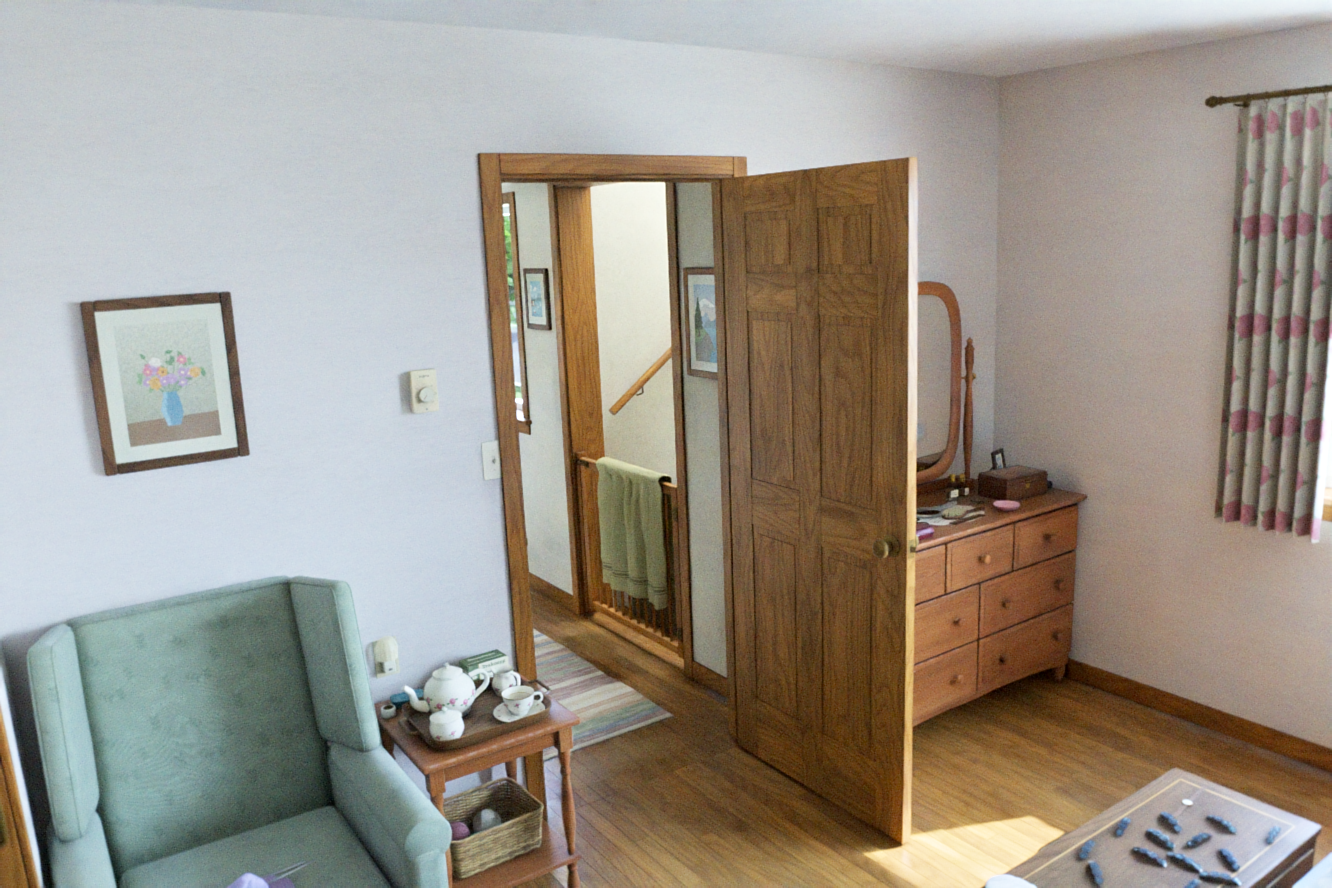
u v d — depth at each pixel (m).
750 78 3.308
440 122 2.739
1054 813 3.174
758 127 3.355
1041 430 4.093
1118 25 3.015
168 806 2.437
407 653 2.910
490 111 2.816
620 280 4.929
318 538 2.714
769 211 3.122
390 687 2.895
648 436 5.157
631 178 3.146
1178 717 3.748
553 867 2.765
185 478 2.498
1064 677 4.147
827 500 3.093
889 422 2.830
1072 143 3.780
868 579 2.995
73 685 2.240
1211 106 3.234
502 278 2.895
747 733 3.633
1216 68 3.291
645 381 5.008
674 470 5.281
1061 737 3.654
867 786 3.132
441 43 2.707
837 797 3.262
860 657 3.074
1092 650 4.039
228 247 2.478
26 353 2.259
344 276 2.653
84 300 2.312
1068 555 3.941
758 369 3.277
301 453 2.655
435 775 2.517
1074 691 4.015
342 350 2.678
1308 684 3.337
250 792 2.540
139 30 2.292
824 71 3.482
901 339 2.746
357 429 2.733
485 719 2.723
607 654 4.591
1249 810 2.302
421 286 2.777
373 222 2.675
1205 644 3.631
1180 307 3.528
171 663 2.441
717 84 3.237
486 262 2.865
